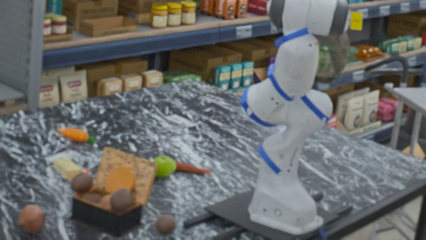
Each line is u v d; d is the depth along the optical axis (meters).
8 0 3.289
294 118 2.327
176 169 2.740
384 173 2.919
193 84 3.744
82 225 2.237
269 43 4.965
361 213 2.561
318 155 3.033
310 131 2.350
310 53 2.148
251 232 2.339
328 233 2.394
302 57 2.144
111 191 2.298
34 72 3.197
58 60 3.460
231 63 4.587
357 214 2.551
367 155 3.088
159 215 2.374
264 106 2.307
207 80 4.455
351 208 2.563
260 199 2.371
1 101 3.145
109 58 3.677
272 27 4.601
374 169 2.949
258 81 4.692
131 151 2.845
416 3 5.908
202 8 4.465
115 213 2.192
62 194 2.417
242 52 4.763
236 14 4.457
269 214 2.361
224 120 3.303
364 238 4.239
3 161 2.589
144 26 4.024
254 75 4.707
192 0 4.542
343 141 3.217
